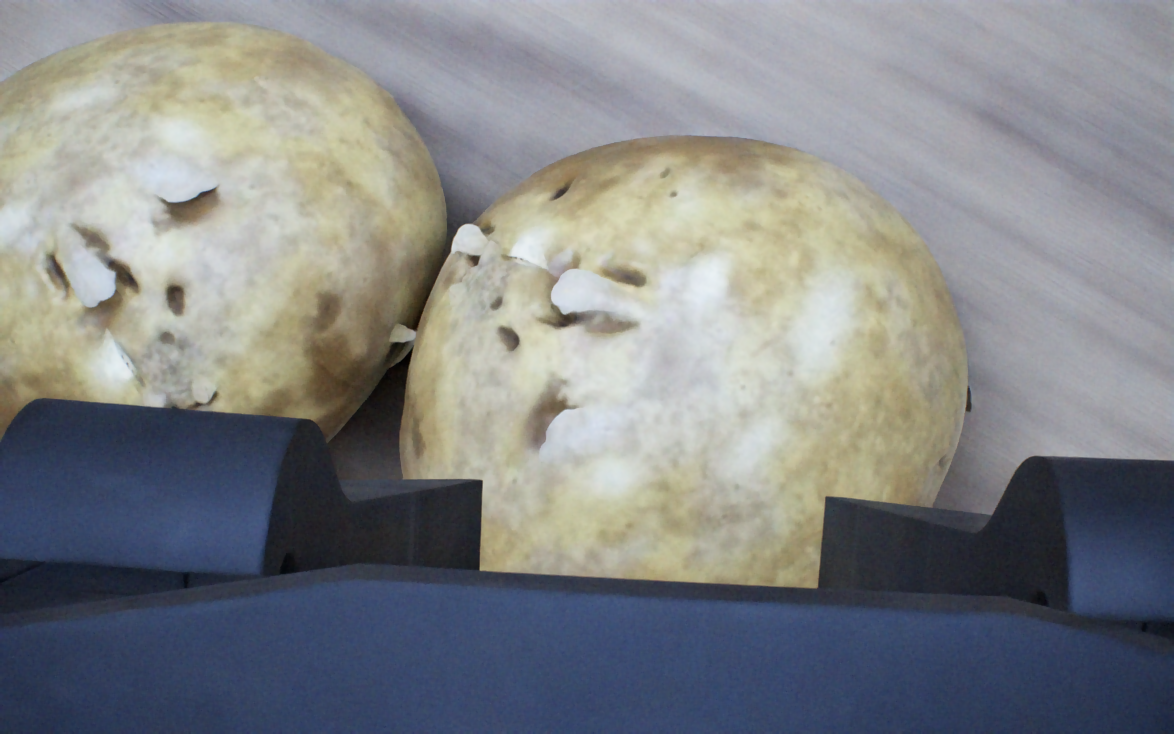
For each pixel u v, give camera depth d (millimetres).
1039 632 78
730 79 312
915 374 250
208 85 270
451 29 323
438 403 257
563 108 316
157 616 79
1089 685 78
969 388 269
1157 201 294
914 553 157
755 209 250
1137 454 287
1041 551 124
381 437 309
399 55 323
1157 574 118
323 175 268
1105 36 302
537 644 79
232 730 80
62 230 261
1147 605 117
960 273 298
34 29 338
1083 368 291
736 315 243
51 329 262
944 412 255
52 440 123
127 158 263
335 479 136
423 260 281
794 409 243
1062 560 119
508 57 320
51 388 266
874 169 304
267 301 263
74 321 261
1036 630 78
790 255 246
